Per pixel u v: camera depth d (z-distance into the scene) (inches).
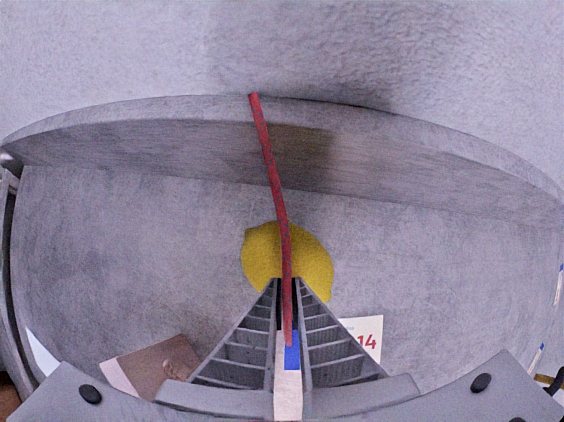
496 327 6.39
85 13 2.34
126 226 8.82
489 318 6.62
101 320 7.84
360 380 2.13
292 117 4.96
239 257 8.23
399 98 4.42
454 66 3.05
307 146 5.68
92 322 7.82
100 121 5.50
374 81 4.16
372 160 5.73
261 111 4.82
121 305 7.99
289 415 6.56
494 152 4.45
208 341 7.52
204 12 3.09
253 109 4.78
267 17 3.18
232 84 4.95
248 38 3.67
